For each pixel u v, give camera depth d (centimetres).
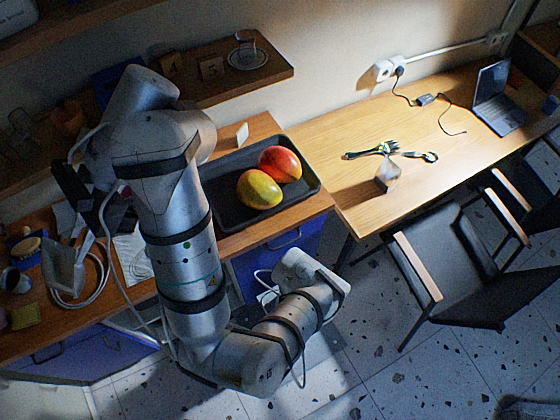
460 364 165.6
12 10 46.9
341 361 169.1
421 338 173.5
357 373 165.9
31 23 50.7
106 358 134.5
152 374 165.9
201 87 84.9
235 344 54.6
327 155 139.7
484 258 149.6
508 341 169.8
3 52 48.0
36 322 90.1
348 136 144.8
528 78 170.1
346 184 132.7
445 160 138.7
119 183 55.1
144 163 39.4
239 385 51.5
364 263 195.3
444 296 142.4
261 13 94.8
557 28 172.4
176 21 84.3
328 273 88.8
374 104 154.7
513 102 156.4
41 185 103.8
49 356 104.2
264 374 50.6
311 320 71.7
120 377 164.5
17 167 73.8
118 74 78.8
